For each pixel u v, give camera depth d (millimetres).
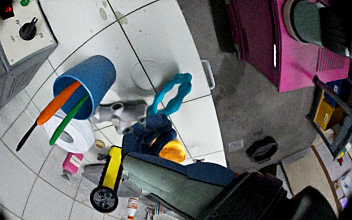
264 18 382
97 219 478
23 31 94
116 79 255
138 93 275
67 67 232
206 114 303
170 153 323
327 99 835
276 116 1347
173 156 328
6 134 221
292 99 1178
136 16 179
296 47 343
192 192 64
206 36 899
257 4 372
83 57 221
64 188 401
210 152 393
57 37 185
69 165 369
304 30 230
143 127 129
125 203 716
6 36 67
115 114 265
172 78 252
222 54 980
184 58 227
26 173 262
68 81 190
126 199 741
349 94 586
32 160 307
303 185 1369
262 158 1719
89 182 545
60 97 134
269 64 501
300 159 1723
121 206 674
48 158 383
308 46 322
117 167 344
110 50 217
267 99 1211
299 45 334
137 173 85
